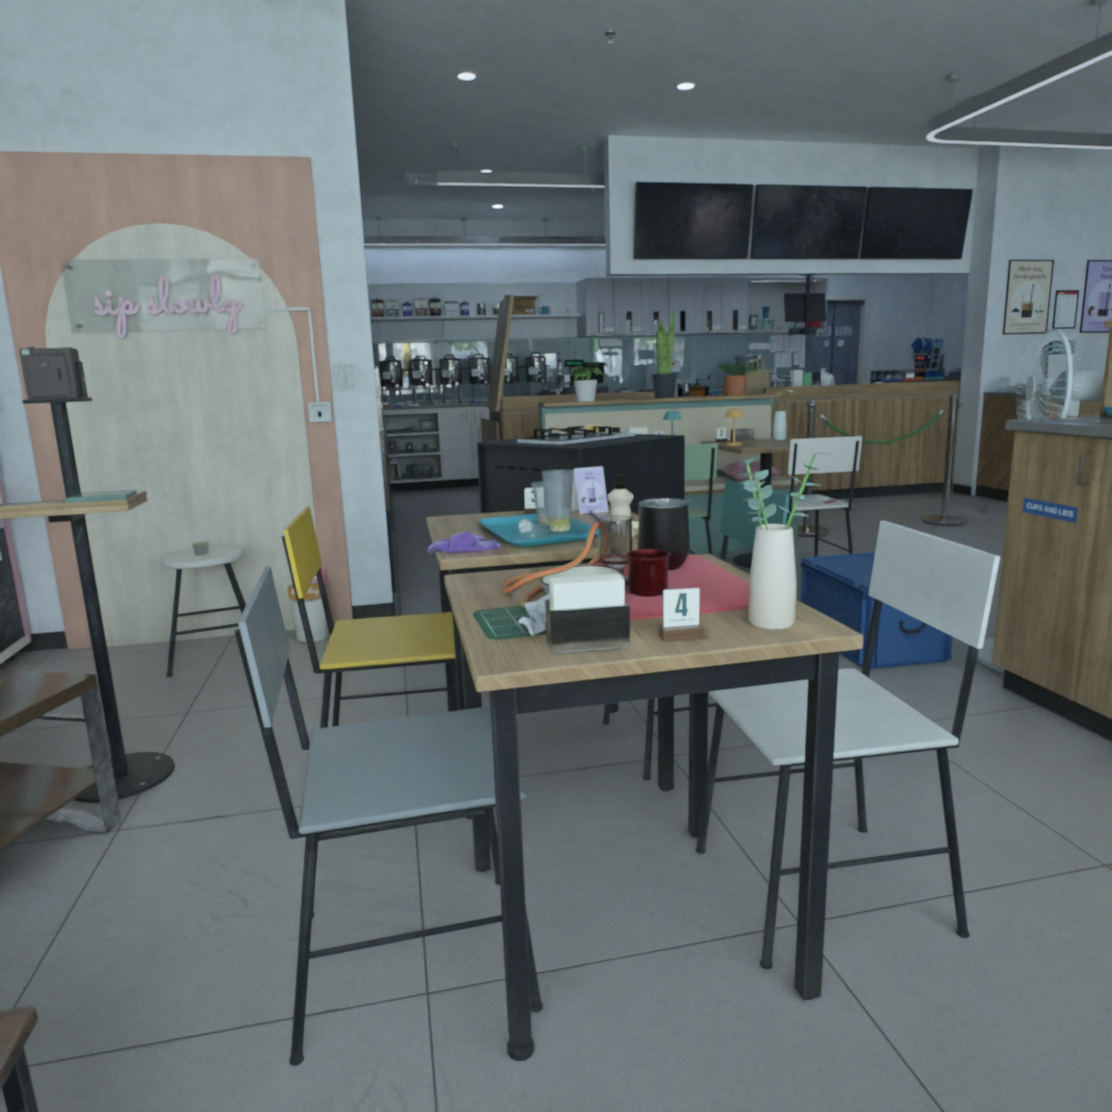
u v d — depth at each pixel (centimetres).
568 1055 139.1
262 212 345.0
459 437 850.2
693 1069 135.5
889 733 157.8
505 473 337.1
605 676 122.6
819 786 138.9
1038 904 173.8
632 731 264.6
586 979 156.6
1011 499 272.0
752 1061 136.7
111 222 333.6
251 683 125.9
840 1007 147.6
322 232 354.5
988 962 157.4
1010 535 273.7
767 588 133.7
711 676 130.7
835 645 130.3
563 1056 139.0
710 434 540.5
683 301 917.5
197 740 268.0
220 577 372.4
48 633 365.3
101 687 235.2
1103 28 430.6
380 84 482.3
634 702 287.9
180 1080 136.3
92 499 209.8
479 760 152.2
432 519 251.4
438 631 230.7
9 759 258.1
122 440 350.8
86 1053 142.4
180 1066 139.2
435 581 468.8
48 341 336.4
